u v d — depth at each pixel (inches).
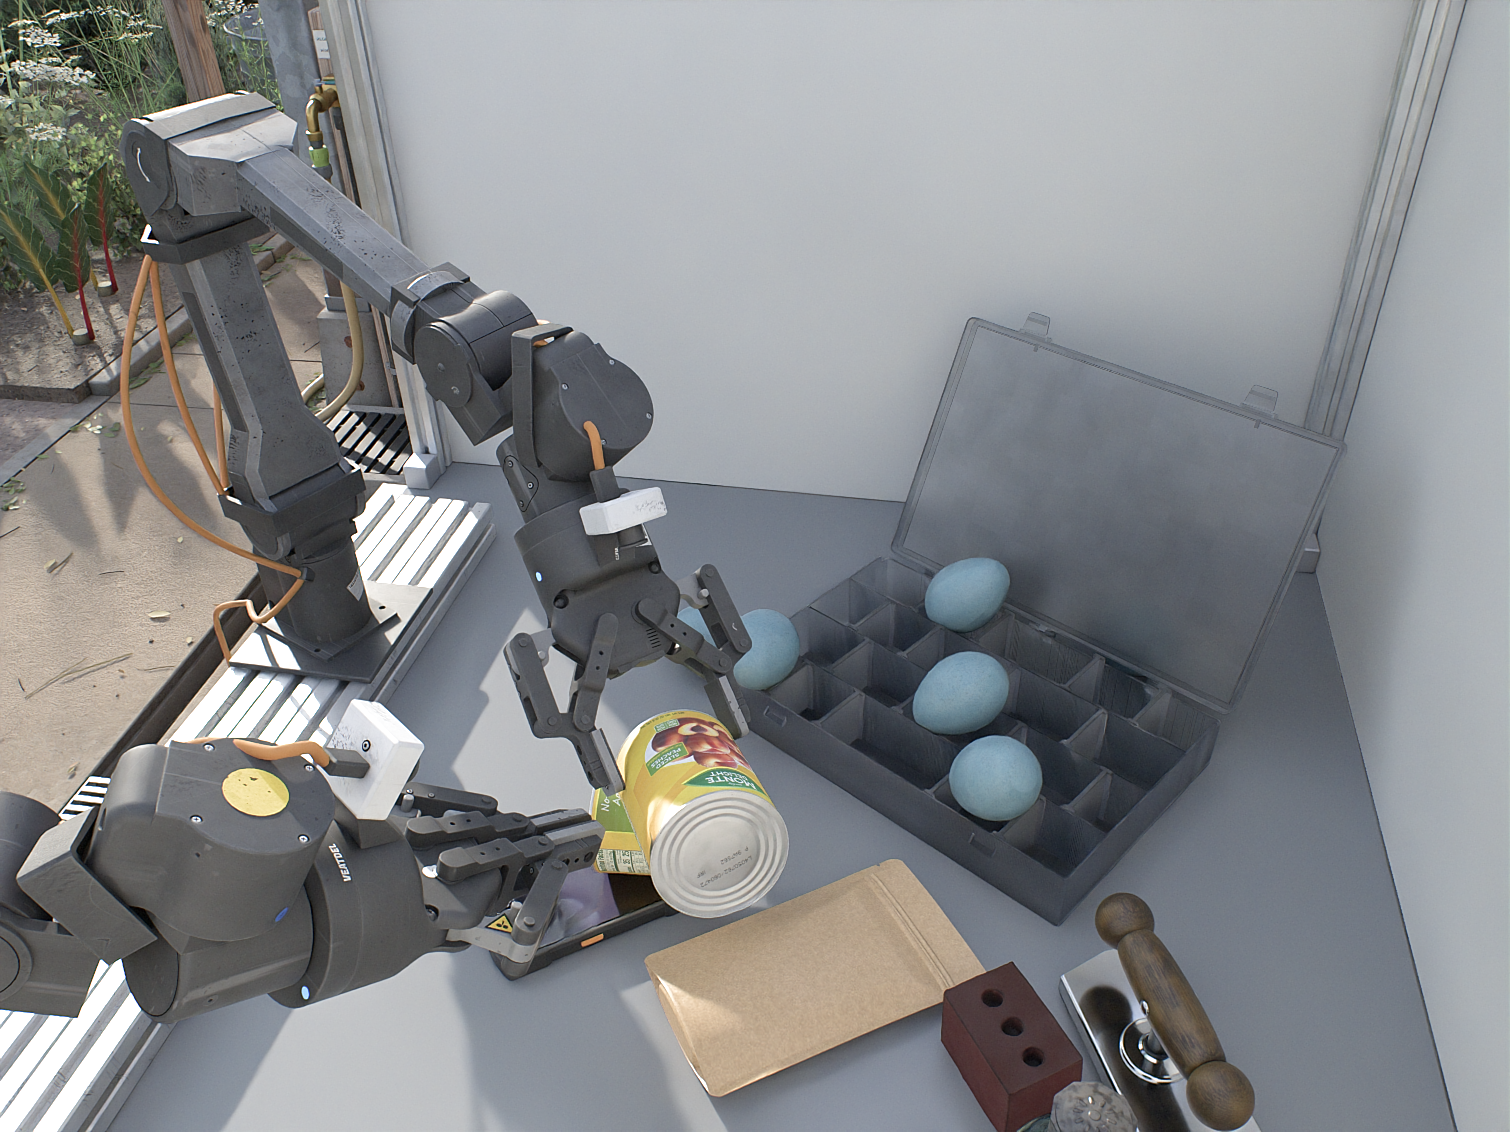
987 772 34.05
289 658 41.64
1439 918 31.86
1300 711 41.16
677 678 43.18
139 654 94.00
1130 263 44.28
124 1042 30.54
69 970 17.94
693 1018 30.94
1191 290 44.39
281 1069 31.47
